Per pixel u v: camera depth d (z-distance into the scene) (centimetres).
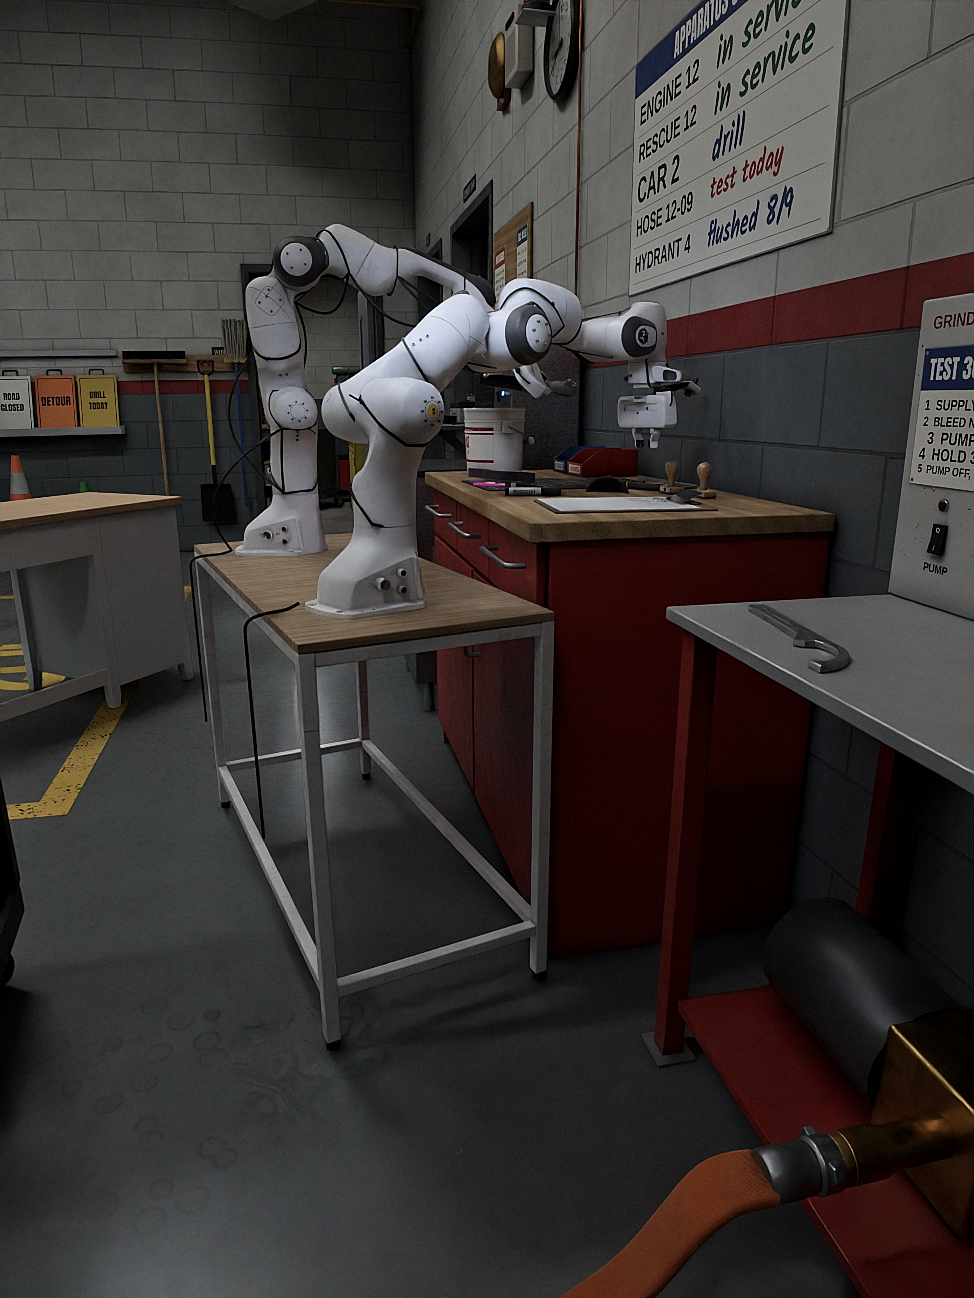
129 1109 132.5
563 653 151.9
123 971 166.2
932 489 122.4
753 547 154.2
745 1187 91.3
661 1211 96.0
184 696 327.4
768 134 167.5
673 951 137.3
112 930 179.5
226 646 396.2
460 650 228.7
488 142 395.6
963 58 117.6
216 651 388.1
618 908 170.4
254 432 647.9
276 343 186.8
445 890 195.1
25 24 542.5
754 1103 118.9
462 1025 151.8
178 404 631.3
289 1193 118.2
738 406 188.7
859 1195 103.9
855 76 140.9
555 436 288.9
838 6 142.7
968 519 115.9
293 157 601.1
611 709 157.2
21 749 276.1
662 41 210.0
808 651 102.5
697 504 165.8
